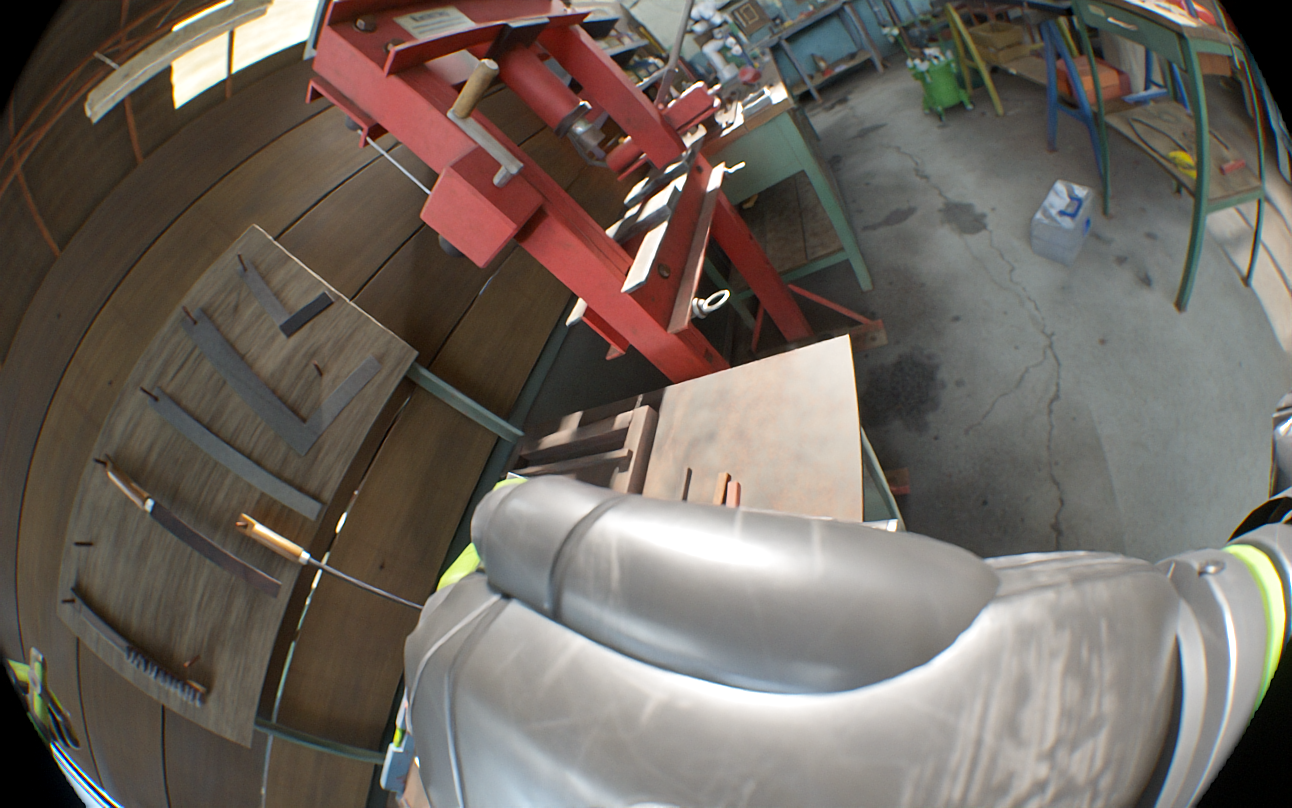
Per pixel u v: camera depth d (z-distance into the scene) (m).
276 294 0.411
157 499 0.219
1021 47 0.784
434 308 0.679
